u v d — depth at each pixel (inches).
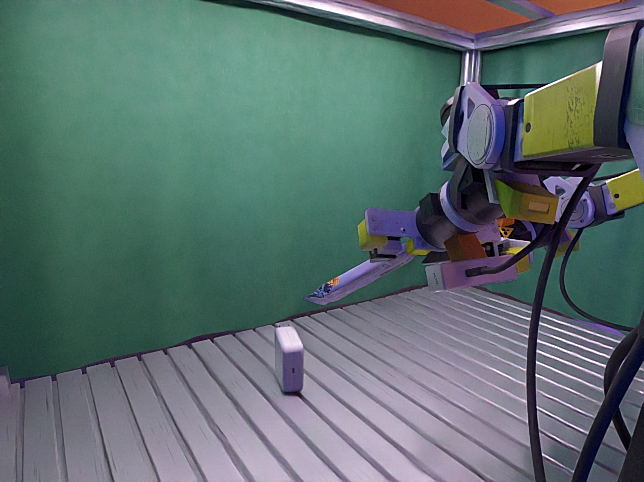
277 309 37.09
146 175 28.92
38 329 26.59
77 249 27.20
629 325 34.73
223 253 33.55
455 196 14.15
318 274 39.58
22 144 24.28
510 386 27.29
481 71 44.48
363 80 38.08
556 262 40.22
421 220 16.66
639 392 26.54
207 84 30.32
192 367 29.06
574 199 11.15
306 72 34.61
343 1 32.80
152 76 27.85
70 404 24.23
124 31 26.48
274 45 32.18
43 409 23.60
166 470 19.46
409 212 17.17
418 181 45.06
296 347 25.59
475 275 14.43
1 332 25.74
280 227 35.71
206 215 32.36
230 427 22.80
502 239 20.95
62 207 26.12
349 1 33.11
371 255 18.56
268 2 30.39
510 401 25.59
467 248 15.46
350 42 36.60
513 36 38.86
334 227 39.60
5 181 24.30
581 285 38.20
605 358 31.05
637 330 6.47
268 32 31.69
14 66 23.33
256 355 31.48
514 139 10.45
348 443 22.33
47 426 22.14
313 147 36.52
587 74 7.59
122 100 27.25
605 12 32.12
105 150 27.24
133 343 30.68
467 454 20.96
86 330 28.48
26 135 24.28
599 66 7.26
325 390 27.33
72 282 27.30
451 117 13.38
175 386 26.63
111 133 27.26
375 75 38.60
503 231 22.32
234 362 30.23
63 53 24.59
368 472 19.71
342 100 37.34
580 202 20.14
